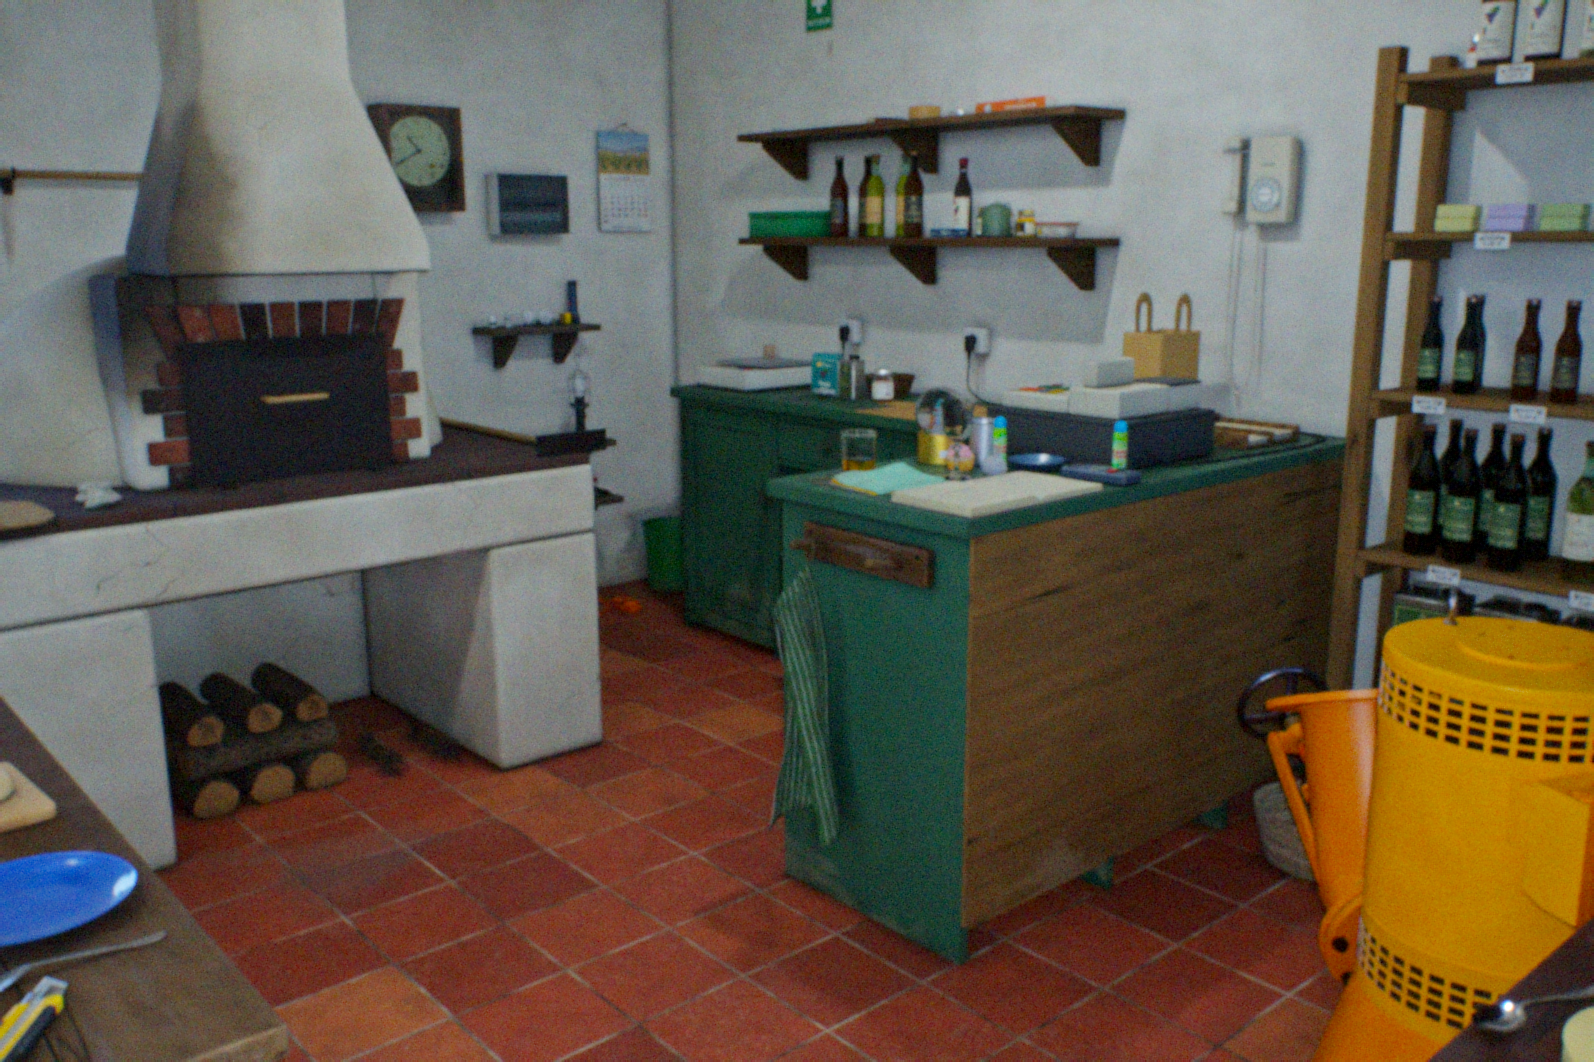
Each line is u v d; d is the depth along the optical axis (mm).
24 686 2860
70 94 4062
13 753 1807
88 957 1295
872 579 2734
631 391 5565
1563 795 1682
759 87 5042
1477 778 1804
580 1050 2428
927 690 2659
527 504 3593
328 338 3354
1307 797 2654
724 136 5238
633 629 5014
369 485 3304
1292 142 3449
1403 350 3294
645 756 3794
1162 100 3767
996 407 3234
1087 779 2874
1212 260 3720
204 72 2984
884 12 4511
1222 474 3034
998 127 4184
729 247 5313
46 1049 1149
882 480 2819
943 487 2703
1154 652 2967
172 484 3173
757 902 2964
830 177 4824
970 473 2974
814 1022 2512
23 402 3258
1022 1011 2545
